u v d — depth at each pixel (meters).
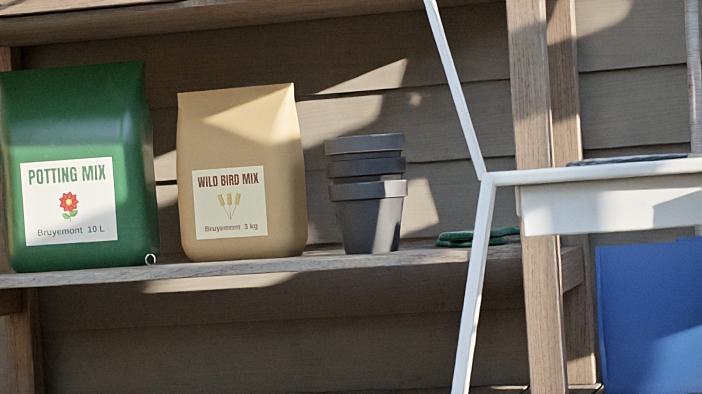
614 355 3.591
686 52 3.633
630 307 3.580
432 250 3.549
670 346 3.564
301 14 3.829
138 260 3.821
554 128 3.826
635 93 3.858
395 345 4.005
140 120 3.826
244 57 4.059
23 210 3.840
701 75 3.827
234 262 3.642
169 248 4.115
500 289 3.940
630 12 3.854
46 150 3.828
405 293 3.991
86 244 3.819
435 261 3.447
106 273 3.607
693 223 2.567
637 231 3.873
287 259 3.615
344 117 4.011
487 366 3.954
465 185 3.953
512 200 3.927
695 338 3.552
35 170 3.831
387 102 3.988
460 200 3.955
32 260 3.845
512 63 3.366
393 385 4.004
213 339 4.108
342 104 4.013
